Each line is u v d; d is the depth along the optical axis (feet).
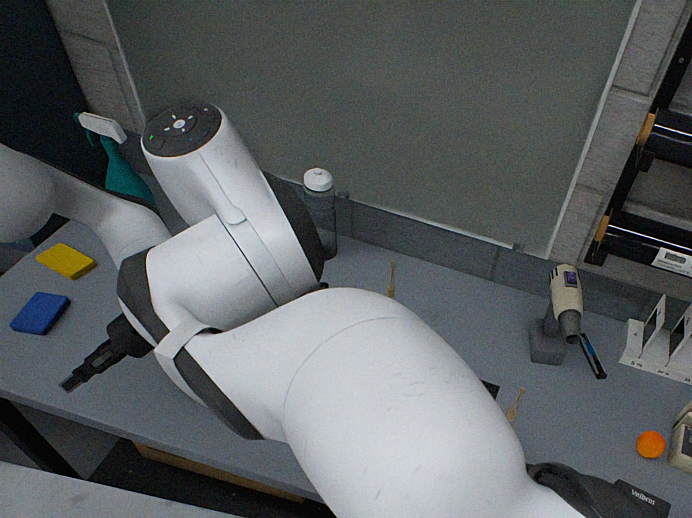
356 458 0.748
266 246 1.438
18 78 3.794
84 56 4.086
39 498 3.056
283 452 3.432
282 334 0.962
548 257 4.314
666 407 4.138
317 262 1.548
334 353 0.852
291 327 0.959
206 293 1.416
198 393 1.095
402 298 4.395
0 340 3.598
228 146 1.411
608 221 3.652
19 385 3.427
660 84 3.168
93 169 4.656
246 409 1.044
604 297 4.510
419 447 0.715
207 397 1.060
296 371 0.888
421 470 0.708
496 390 3.984
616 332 4.542
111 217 2.598
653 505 3.493
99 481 5.421
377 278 4.488
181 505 3.154
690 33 2.906
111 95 4.290
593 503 0.861
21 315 3.668
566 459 3.724
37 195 1.976
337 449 0.775
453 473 0.716
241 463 3.345
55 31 3.950
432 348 0.866
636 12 2.920
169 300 1.346
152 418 3.433
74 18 3.870
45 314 3.702
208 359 1.081
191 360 1.115
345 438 0.768
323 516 5.559
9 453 6.189
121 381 3.555
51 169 2.213
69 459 6.254
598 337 4.474
